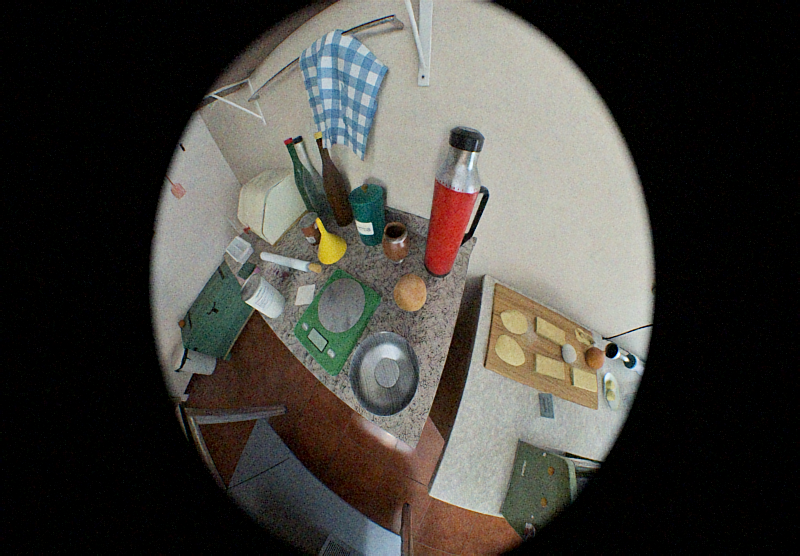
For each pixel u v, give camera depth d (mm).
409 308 340
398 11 112
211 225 835
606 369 268
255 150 533
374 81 195
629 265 167
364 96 216
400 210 469
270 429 608
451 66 161
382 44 162
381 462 727
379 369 294
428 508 563
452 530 467
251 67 189
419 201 419
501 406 289
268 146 481
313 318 334
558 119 135
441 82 188
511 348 333
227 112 369
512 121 182
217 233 911
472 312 590
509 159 231
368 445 782
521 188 255
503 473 209
